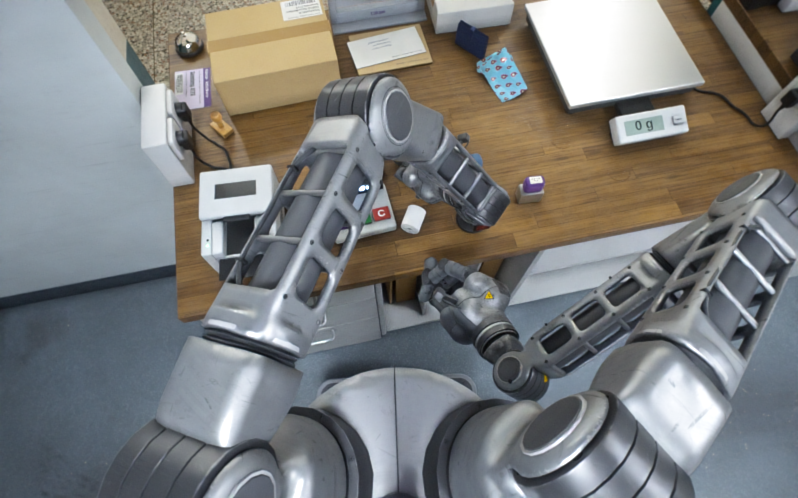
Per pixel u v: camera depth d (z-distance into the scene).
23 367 1.990
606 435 0.439
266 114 1.448
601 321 0.796
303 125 1.431
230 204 1.157
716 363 0.506
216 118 1.356
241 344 0.490
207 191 1.172
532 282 2.018
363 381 0.703
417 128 0.724
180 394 0.481
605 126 1.428
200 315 1.209
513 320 2.064
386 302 1.985
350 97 0.631
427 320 1.954
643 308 0.800
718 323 0.559
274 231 1.152
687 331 0.523
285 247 0.556
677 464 0.471
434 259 1.160
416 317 1.959
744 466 1.838
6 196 1.446
